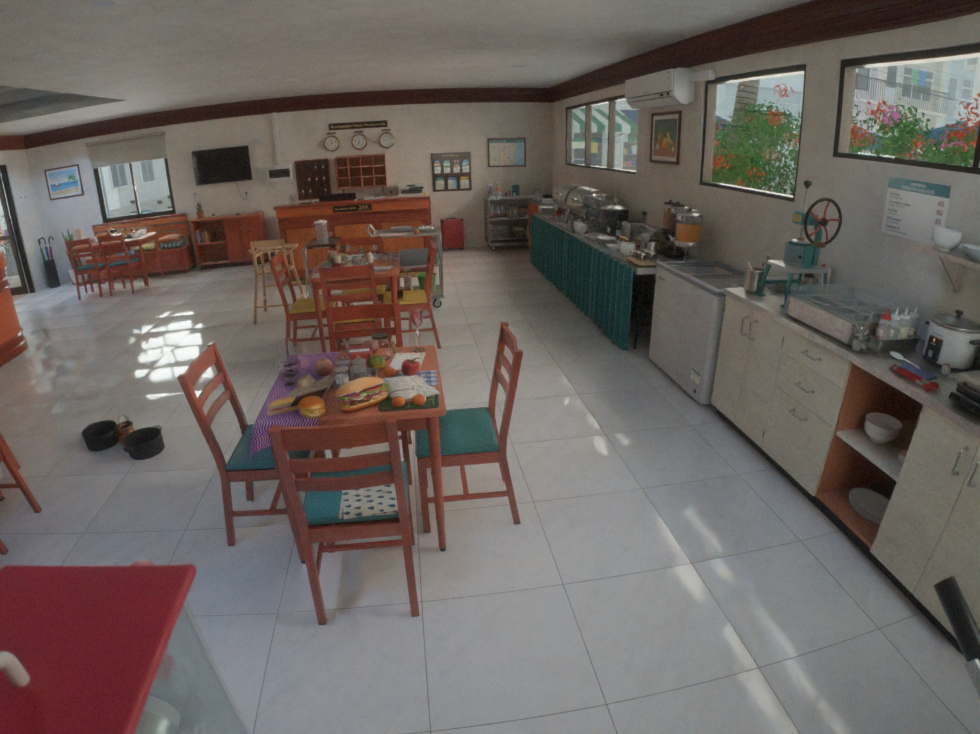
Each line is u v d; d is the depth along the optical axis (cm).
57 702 28.1
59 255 839.0
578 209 622.5
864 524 228.0
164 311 636.8
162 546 244.1
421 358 261.1
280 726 161.5
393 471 183.6
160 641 34.0
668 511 265.9
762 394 295.4
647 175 549.4
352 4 308.2
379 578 229.0
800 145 313.8
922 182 224.5
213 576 227.2
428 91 829.9
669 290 396.5
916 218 232.1
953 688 151.9
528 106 865.0
